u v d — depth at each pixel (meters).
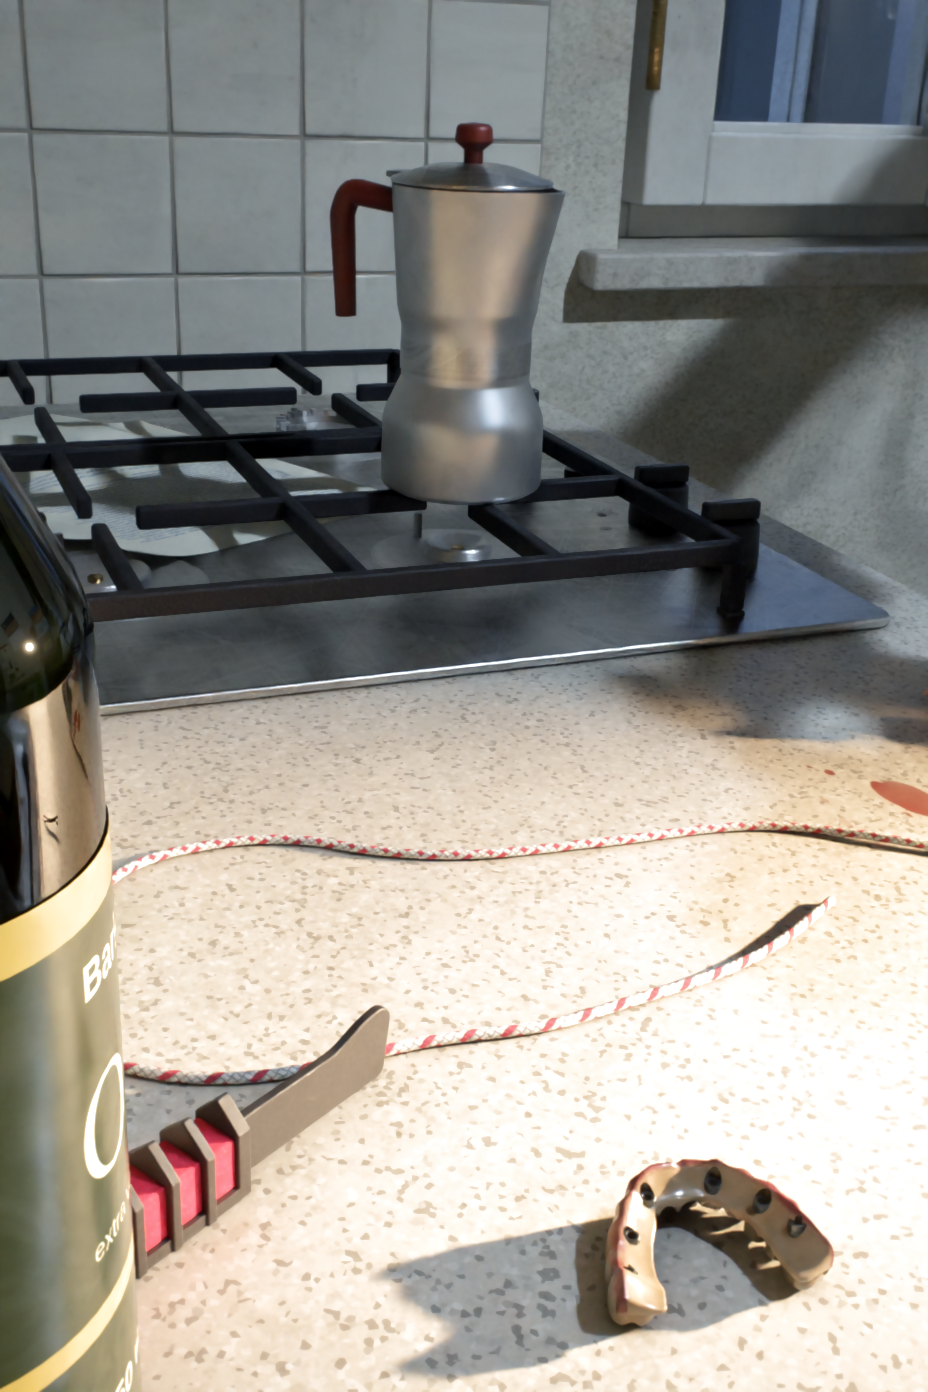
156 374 1.080
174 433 1.078
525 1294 0.350
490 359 0.769
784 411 1.437
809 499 1.487
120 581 0.667
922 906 0.519
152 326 1.189
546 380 1.334
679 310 1.356
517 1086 0.420
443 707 0.661
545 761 0.614
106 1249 0.247
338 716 0.648
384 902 0.508
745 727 0.654
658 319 1.351
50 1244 0.232
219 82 1.139
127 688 0.652
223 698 0.654
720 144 1.340
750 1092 0.422
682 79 1.303
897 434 1.496
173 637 0.710
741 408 1.419
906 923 0.508
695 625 0.753
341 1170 0.386
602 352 1.344
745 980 0.473
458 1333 0.339
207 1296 0.346
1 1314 0.229
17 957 0.210
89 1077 0.232
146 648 0.696
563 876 0.529
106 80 1.110
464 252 0.742
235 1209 0.372
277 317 1.222
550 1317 0.344
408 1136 0.399
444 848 0.544
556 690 0.684
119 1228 0.253
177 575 0.789
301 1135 0.398
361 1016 0.411
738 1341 0.340
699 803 0.585
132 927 0.488
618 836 0.550
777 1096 0.421
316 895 0.510
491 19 1.195
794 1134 0.406
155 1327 0.337
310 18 1.145
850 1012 0.459
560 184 1.270
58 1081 0.224
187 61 1.125
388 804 0.574
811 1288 0.355
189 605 0.657
